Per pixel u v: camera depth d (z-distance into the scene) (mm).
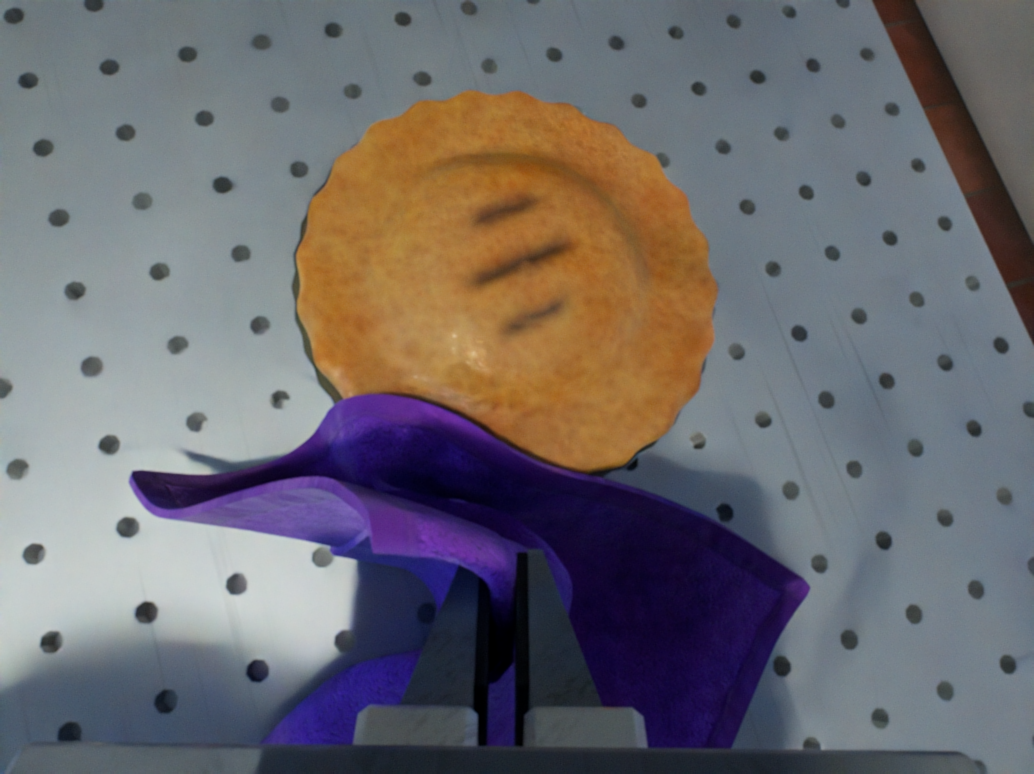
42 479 246
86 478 248
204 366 262
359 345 232
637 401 240
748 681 262
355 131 292
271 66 293
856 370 300
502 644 147
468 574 149
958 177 1282
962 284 317
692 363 246
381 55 301
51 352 255
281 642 245
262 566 249
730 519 278
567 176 250
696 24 328
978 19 1257
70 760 95
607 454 234
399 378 232
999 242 1263
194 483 228
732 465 282
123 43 286
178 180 276
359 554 204
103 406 254
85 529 244
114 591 241
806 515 282
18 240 263
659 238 258
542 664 132
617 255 243
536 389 232
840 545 281
